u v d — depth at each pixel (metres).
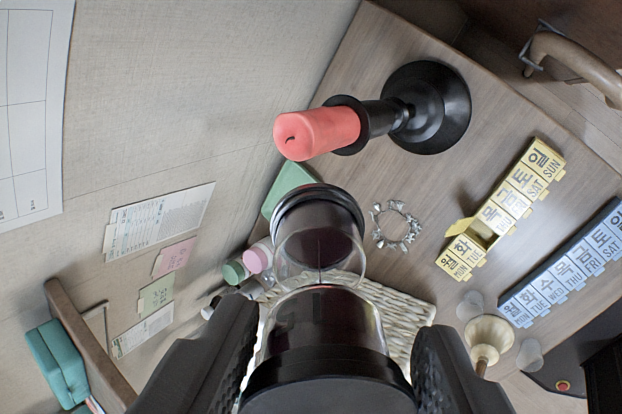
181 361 0.064
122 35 0.231
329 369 0.071
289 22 0.380
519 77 0.958
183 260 0.563
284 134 0.210
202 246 0.592
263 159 0.564
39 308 0.332
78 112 0.242
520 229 0.428
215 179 0.487
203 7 0.274
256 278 0.755
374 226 0.553
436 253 0.507
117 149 0.304
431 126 0.391
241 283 0.793
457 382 0.070
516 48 0.856
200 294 0.734
